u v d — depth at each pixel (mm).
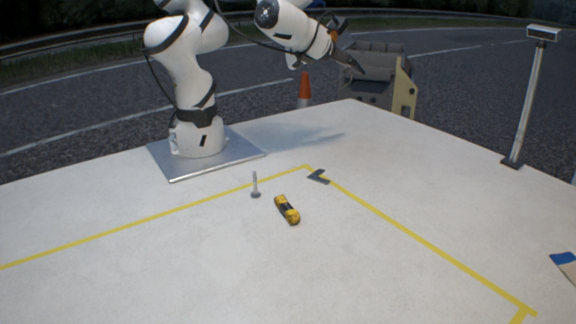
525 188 777
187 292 522
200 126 913
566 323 414
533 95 785
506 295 483
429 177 843
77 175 881
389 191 788
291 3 703
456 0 45344
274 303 503
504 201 730
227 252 609
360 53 1844
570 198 723
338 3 32710
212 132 944
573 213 665
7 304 464
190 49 806
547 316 432
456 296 495
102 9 17113
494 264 550
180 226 679
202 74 861
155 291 521
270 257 597
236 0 746
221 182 839
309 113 1305
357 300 503
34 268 548
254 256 600
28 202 752
